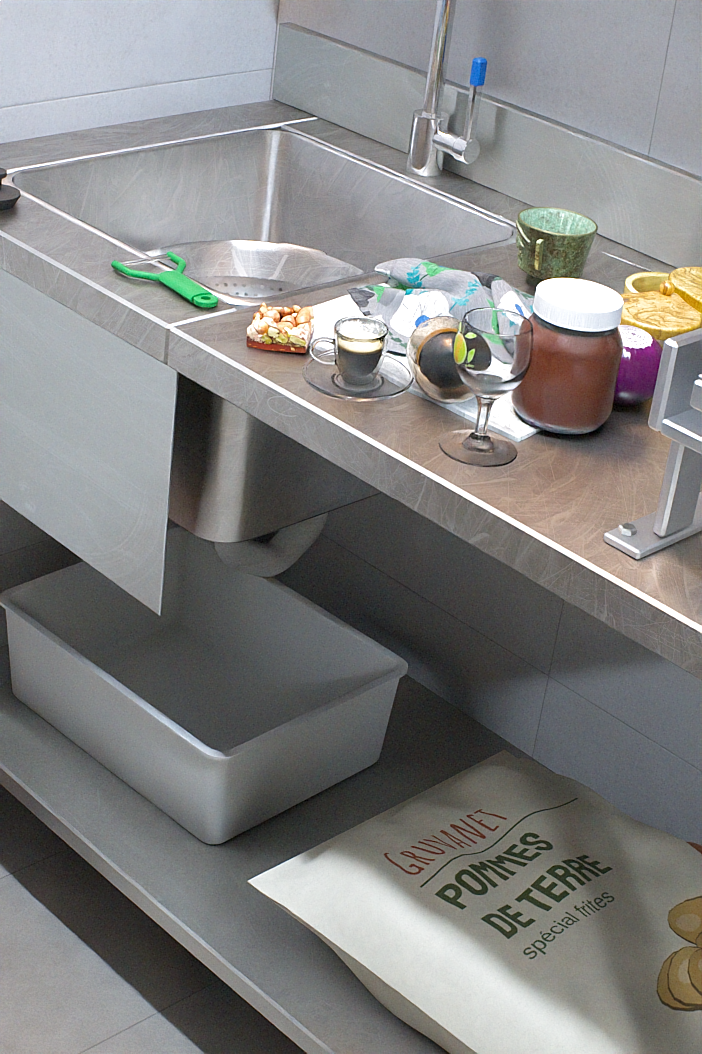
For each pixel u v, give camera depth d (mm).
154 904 1939
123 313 1654
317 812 2105
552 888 1777
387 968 1763
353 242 2131
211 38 2207
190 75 2210
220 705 2262
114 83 2133
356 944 1790
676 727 2096
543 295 1456
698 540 1366
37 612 2226
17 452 1864
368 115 2160
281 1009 1816
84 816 2050
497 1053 1675
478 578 2275
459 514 1401
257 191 2193
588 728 2202
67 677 2121
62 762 2133
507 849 1848
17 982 2078
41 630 2121
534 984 1683
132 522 1741
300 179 2169
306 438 1511
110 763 2117
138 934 2176
